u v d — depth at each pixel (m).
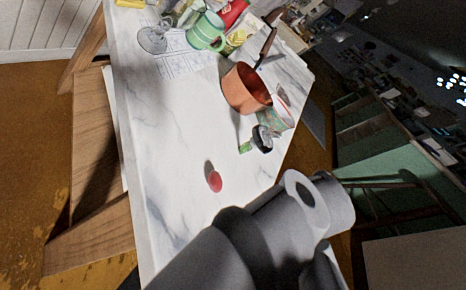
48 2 0.686
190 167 0.242
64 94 0.843
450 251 0.935
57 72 0.894
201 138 0.286
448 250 0.943
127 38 0.348
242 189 0.266
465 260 0.878
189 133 0.279
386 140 1.729
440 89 7.098
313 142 2.033
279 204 0.064
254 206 0.062
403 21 4.210
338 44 9.618
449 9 2.577
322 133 2.347
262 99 0.419
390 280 0.977
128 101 0.256
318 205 0.067
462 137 1.648
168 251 0.171
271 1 2.054
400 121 1.852
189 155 0.253
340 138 2.420
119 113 0.263
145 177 0.202
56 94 0.823
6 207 0.534
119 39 0.332
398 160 1.543
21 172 0.599
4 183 0.562
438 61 5.668
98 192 0.541
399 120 1.876
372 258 1.112
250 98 0.358
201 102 0.346
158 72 0.333
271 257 0.051
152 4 0.493
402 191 1.497
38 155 0.650
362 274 1.073
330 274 0.057
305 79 0.986
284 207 0.063
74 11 0.777
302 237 0.058
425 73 7.431
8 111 0.685
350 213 0.071
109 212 0.324
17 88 0.752
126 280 0.571
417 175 1.462
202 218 0.207
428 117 3.238
